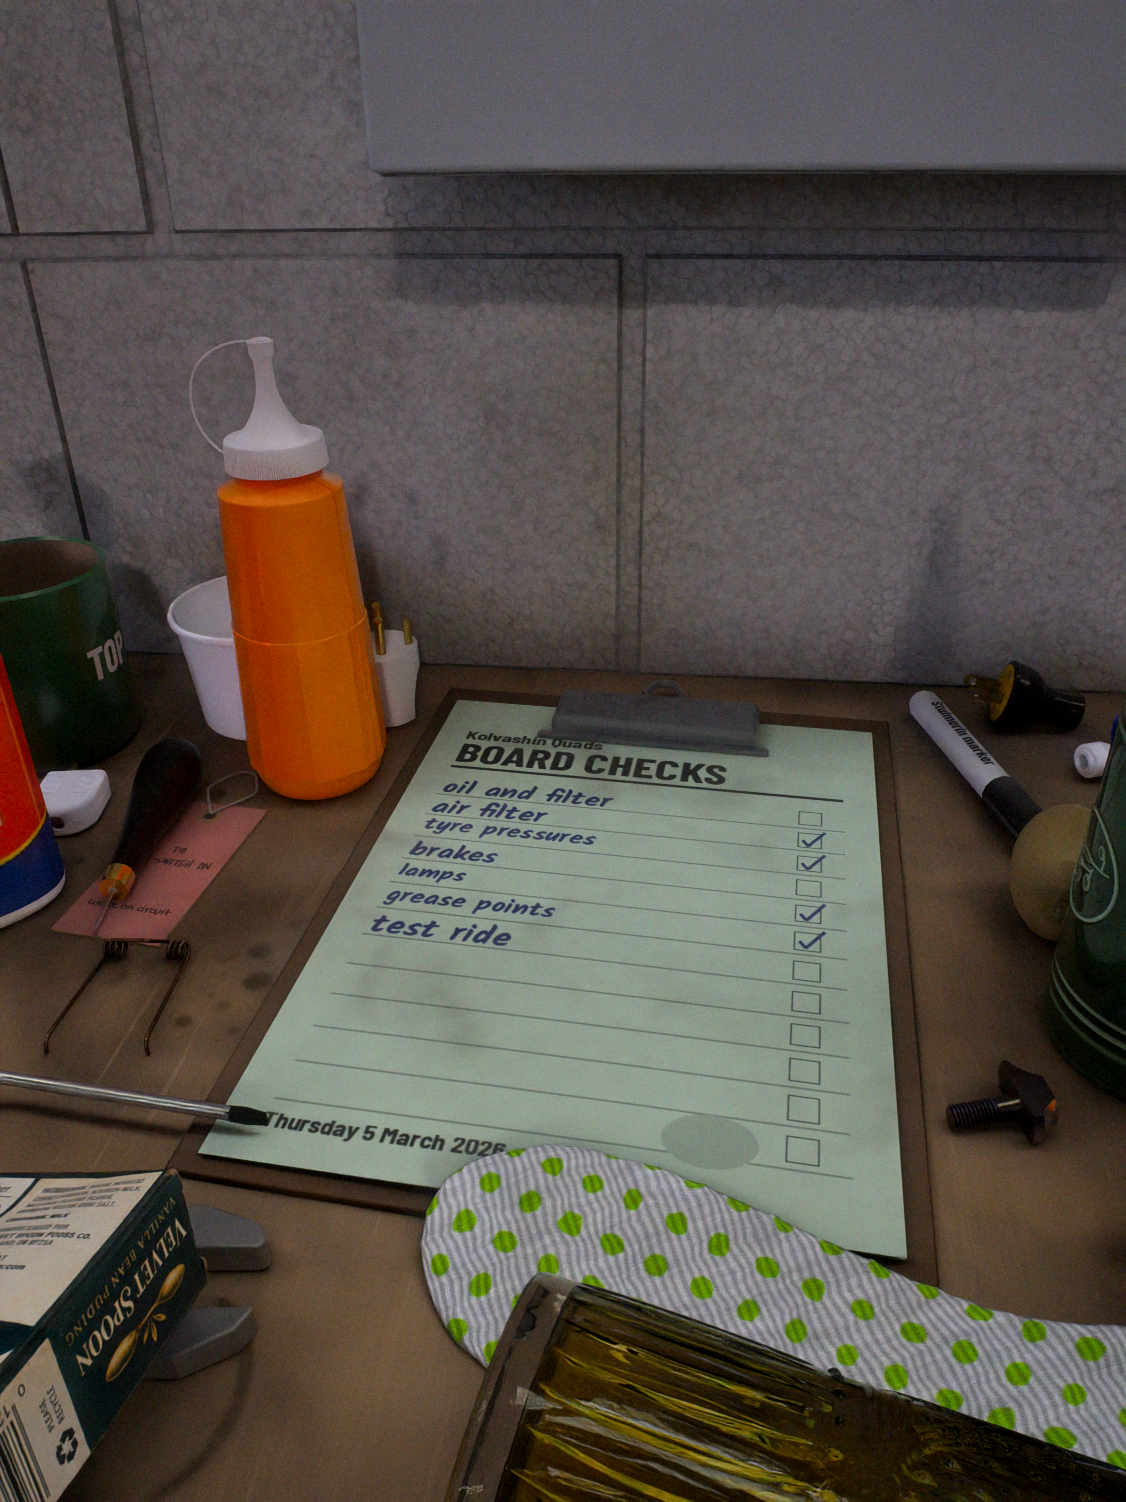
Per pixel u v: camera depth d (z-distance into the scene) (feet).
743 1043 1.261
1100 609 1.905
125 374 1.904
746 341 1.758
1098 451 1.775
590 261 1.727
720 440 1.840
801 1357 0.955
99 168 1.740
